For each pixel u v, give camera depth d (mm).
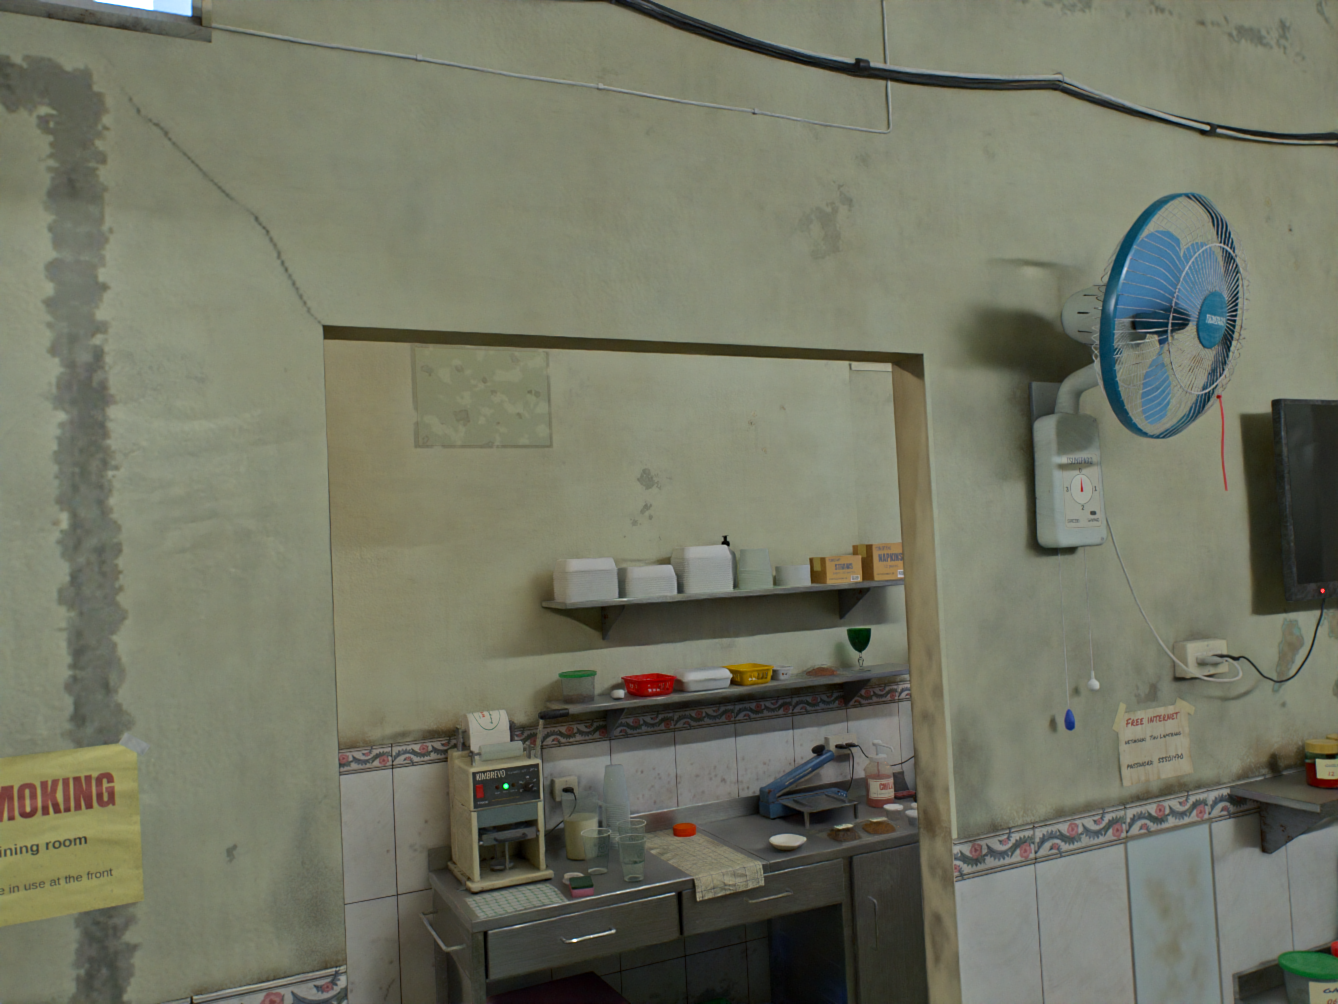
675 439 3814
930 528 1982
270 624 1461
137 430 1403
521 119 1664
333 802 1483
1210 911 2232
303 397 1497
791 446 4026
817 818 3747
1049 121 2162
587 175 1707
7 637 1326
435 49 1610
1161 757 2193
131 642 1386
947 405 2003
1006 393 2069
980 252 2061
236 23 1487
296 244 1505
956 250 2035
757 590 3635
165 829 1390
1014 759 2025
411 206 1580
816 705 4005
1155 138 2297
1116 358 1978
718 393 3901
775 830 3616
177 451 1423
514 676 3504
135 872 1371
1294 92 2518
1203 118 2370
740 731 3861
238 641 1442
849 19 1955
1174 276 1834
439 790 3376
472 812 3113
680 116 1788
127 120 1419
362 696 3289
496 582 3496
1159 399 1796
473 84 1633
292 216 1505
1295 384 2457
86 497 1372
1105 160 2226
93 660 1365
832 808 3879
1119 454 2194
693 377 3860
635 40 1759
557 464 3612
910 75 1996
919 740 2029
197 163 1454
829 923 3527
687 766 3760
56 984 1327
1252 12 2467
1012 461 2066
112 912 1358
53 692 1344
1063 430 2032
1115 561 2172
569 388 3647
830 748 3981
